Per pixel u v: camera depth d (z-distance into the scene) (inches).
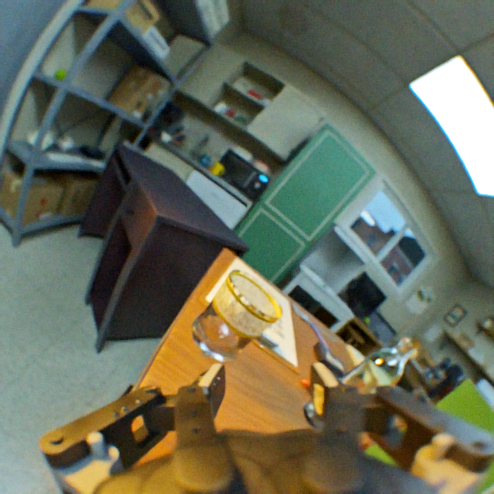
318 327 25.98
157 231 25.36
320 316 97.92
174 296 37.87
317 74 57.54
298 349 17.55
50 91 21.85
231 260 23.11
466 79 16.22
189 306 12.12
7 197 27.09
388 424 2.64
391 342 110.95
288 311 22.75
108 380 31.11
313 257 92.08
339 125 67.31
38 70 14.82
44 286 32.71
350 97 59.81
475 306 75.80
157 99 56.98
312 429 2.29
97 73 28.46
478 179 38.83
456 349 76.36
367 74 41.47
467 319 77.72
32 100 19.58
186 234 28.81
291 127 60.81
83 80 26.99
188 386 3.45
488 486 2.39
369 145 69.27
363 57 35.20
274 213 67.82
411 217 80.15
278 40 48.17
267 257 74.75
